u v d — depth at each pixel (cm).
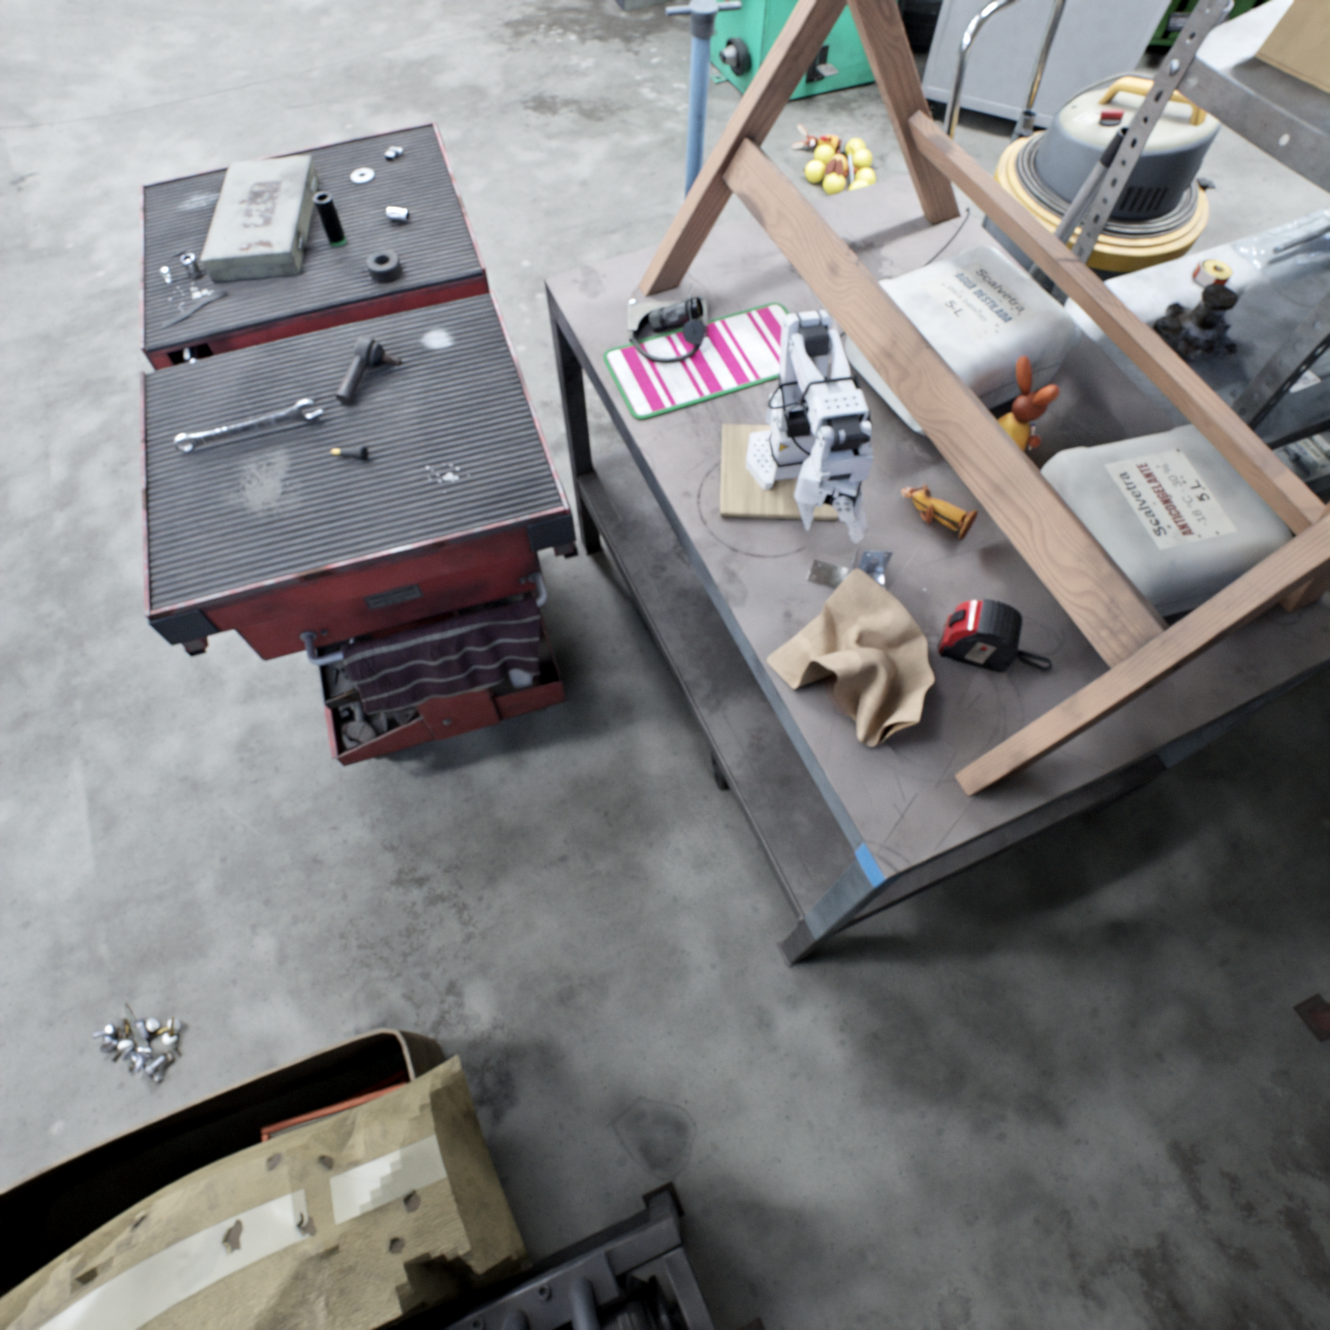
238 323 118.6
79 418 220.9
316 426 109.2
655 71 299.4
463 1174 110.0
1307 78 97.3
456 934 158.3
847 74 287.6
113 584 195.7
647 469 119.0
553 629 189.5
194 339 118.0
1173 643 76.9
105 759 175.0
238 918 159.7
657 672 184.2
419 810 169.6
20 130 283.6
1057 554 86.4
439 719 153.5
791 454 105.8
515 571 117.8
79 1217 136.3
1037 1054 148.0
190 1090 145.4
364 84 297.6
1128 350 103.4
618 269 136.4
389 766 174.1
